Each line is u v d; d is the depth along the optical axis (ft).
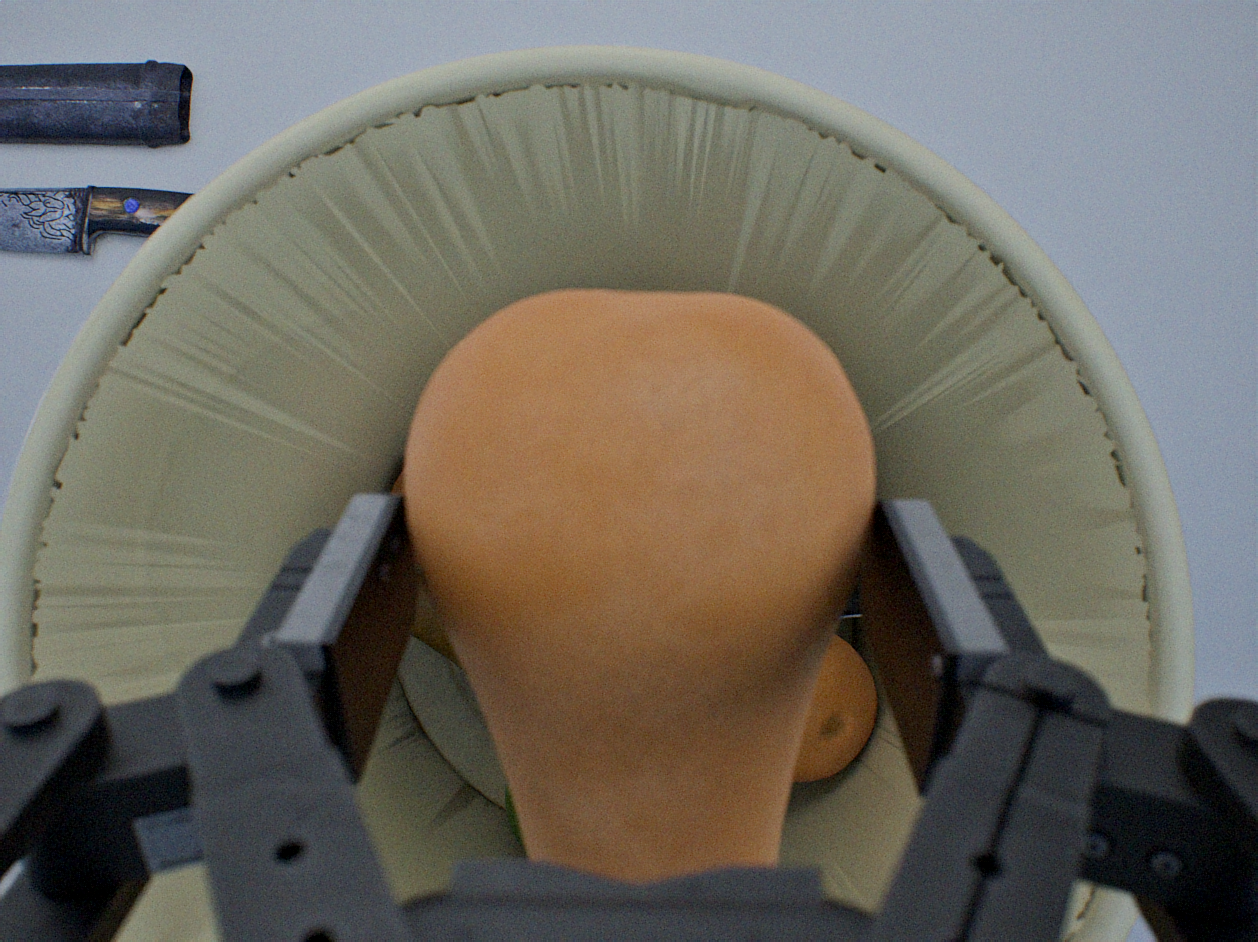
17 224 1.756
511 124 0.785
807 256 0.944
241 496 1.023
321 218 0.814
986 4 1.766
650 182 0.901
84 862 0.319
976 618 0.361
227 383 0.895
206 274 0.760
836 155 0.739
